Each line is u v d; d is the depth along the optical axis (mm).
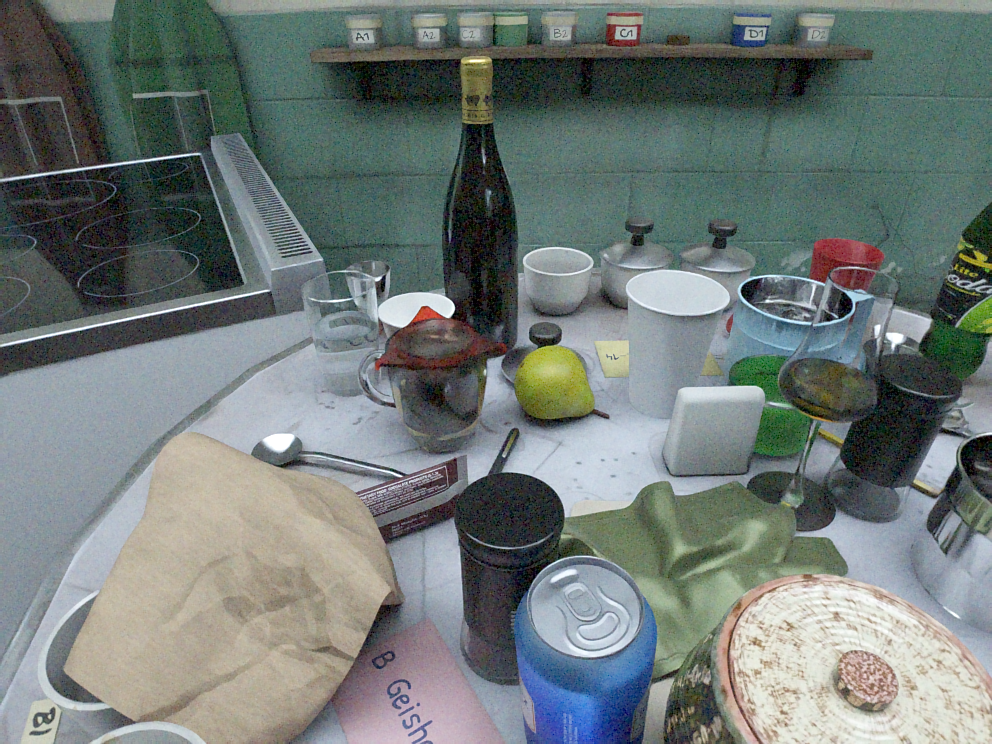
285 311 833
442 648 392
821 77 1543
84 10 1429
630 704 274
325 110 1569
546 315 771
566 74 1534
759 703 243
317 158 1635
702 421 496
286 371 670
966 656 253
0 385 719
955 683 246
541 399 553
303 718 330
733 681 250
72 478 814
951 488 401
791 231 1768
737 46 1420
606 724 276
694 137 1622
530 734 316
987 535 371
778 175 1680
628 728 288
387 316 661
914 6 1454
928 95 1567
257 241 888
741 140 1628
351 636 320
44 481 799
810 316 648
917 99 1573
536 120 1593
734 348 625
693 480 520
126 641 312
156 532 343
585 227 1753
